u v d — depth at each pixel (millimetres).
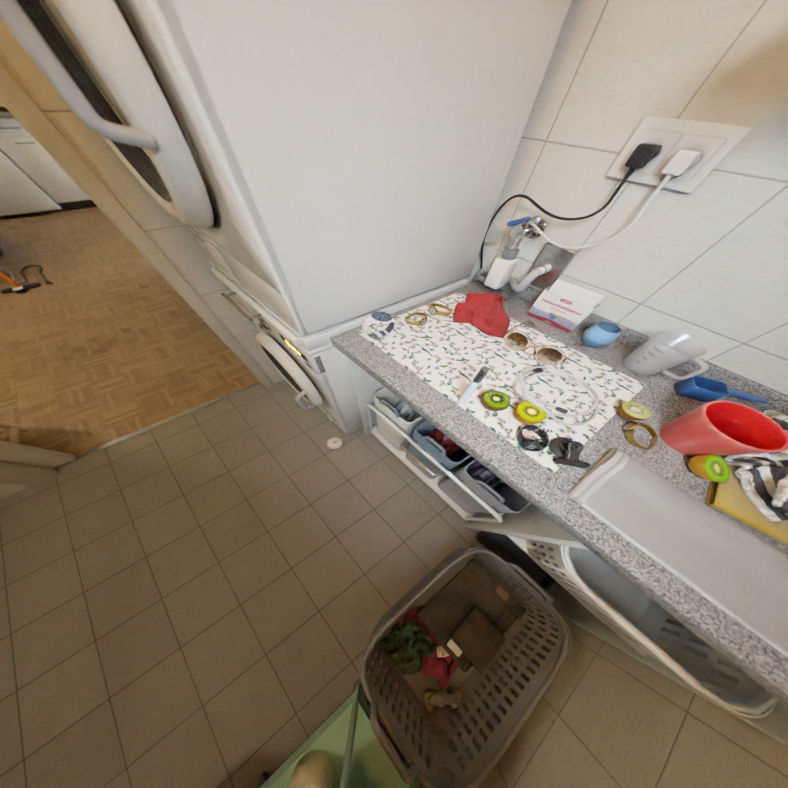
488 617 868
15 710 761
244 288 734
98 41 233
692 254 475
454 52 338
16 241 2578
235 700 789
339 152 352
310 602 939
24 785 684
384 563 1022
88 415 1384
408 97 348
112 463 1228
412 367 551
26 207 2887
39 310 1918
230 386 1544
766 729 412
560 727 620
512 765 615
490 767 596
